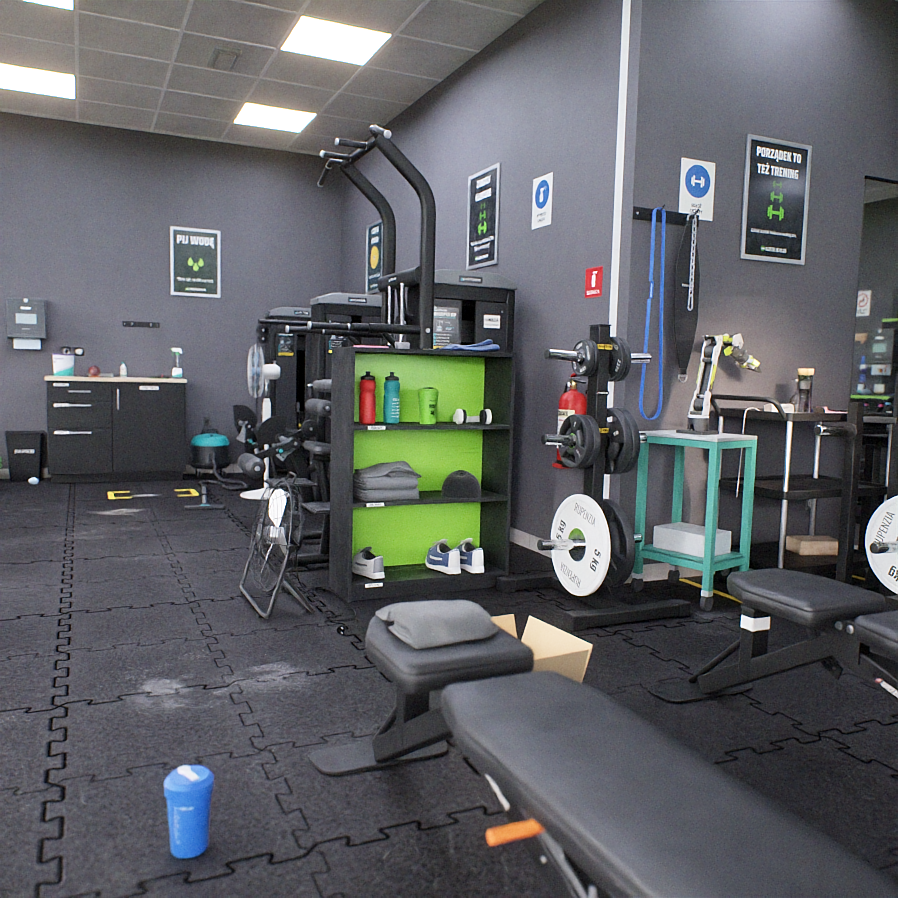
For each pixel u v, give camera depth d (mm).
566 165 4396
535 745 1251
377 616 1904
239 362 7868
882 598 2216
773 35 4133
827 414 3783
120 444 7045
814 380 4482
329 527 4139
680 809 1074
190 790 1673
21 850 1711
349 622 3316
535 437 4740
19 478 6954
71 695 2515
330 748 2185
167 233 7488
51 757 2117
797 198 4296
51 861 1676
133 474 7169
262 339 7704
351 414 3521
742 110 4096
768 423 4371
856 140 4441
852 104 4403
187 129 7254
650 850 983
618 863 977
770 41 4129
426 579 3746
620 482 4003
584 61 4226
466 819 1875
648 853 978
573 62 4319
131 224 7355
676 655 3024
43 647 2931
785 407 4115
